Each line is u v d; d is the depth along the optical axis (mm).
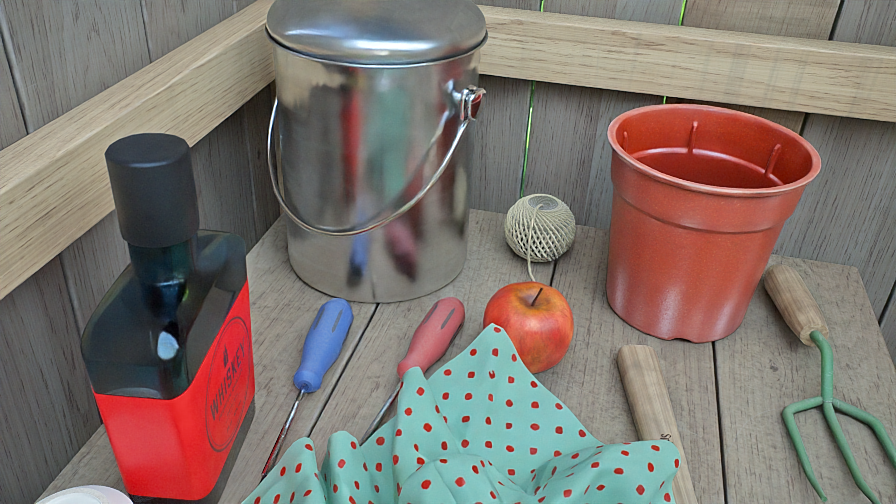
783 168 680
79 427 618
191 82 628
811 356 679
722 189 582
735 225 604
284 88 642
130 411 450
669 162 733
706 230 610
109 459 550
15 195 461
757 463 573
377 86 602
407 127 625
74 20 539
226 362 509
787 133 675
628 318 698
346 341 667
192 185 446
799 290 697
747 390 638
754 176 706
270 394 610
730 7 766
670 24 786
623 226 664
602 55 781
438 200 677
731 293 654
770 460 576
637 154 718
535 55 796
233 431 537
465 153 684
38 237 485
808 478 550
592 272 772
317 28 594
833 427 596
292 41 603
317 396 610
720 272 636
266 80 761
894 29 745
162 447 468
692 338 679
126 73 604
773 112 807
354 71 597
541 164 893
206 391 476
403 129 625
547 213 753
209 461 494
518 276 761
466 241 754
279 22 615
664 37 759
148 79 601
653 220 630
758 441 592
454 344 670
